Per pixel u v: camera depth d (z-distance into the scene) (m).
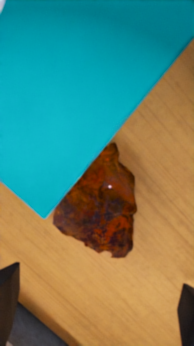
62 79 0.097
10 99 0.106
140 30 0.084
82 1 0.084
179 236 0.209
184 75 0.158
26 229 0.248
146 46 0.085
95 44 0.089
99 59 0.091
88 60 0.092
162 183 0.193
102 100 0.097
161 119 0.173
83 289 0.266
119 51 0.088
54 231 0.241
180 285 0.231
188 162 0.181
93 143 0.105
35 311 0.303
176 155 0.181
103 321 0.280
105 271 0.247
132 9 0.082
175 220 0.204
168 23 0.081
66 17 0.087
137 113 0.175
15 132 0.112
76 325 0.295
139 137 0.182
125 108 0.096
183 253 0.216
